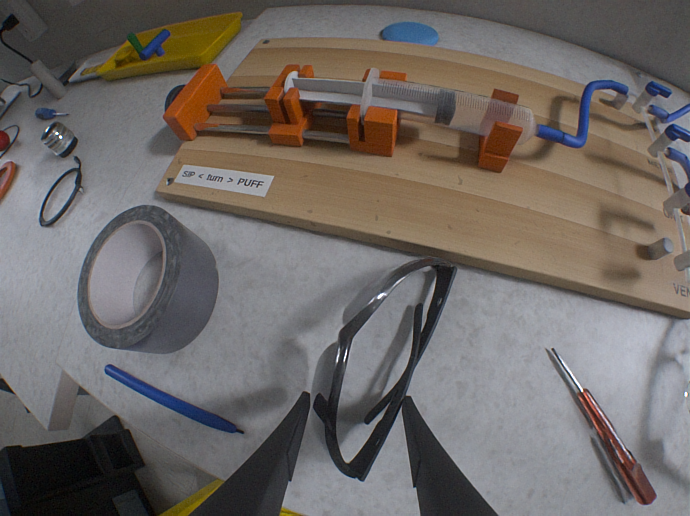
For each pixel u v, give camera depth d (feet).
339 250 0.704
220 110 0.835
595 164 0.653
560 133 0.559
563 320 0.576
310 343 0.630
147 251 0.730
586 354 0.538
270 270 0.704
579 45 0.970
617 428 0.458
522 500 0.442
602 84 0.638
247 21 1.376
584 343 0.548
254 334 0.650
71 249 0.906
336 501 0.495
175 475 2.583
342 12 1.165
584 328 0.561
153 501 2.452
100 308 0.567
